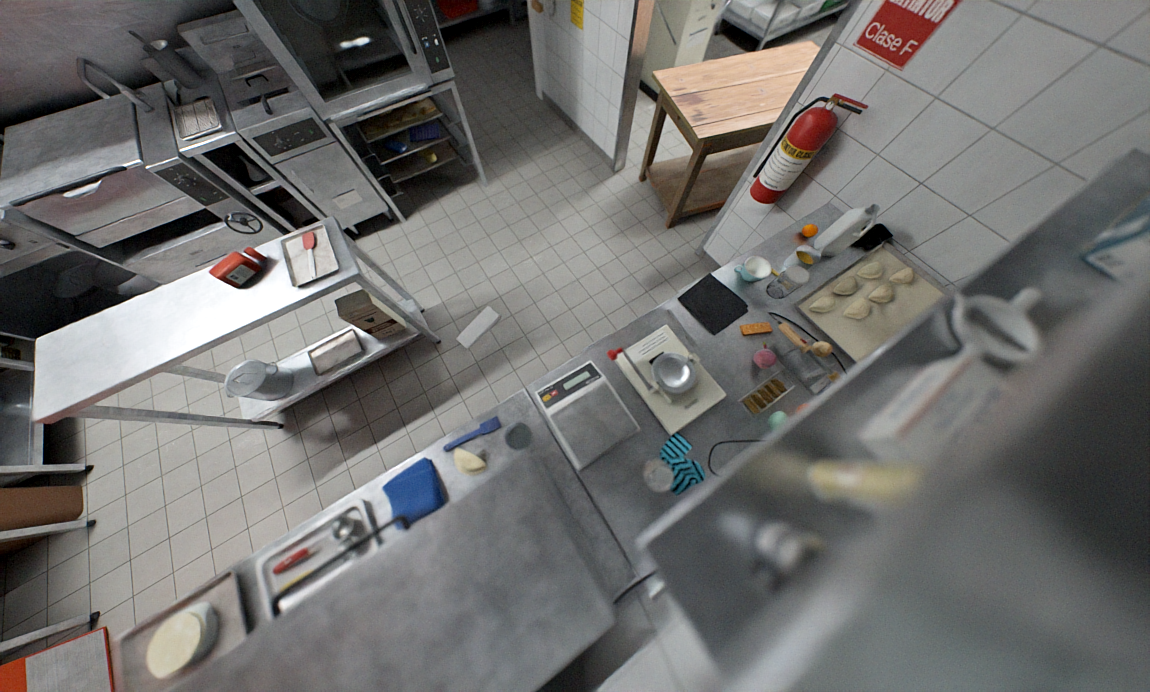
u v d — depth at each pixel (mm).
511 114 2974
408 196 2562
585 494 913
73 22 1470
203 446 1800
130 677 753
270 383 1603
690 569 414
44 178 1394
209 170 1631
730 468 472
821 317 1134
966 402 439
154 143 1492
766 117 1737
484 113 2981
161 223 1675
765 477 458
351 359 1796
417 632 576
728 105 1781
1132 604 146
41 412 1012
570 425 887
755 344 1097
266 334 2078
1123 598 147
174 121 1556
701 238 2382
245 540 1617
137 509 1675
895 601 147
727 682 146
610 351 957
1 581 1552
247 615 805
